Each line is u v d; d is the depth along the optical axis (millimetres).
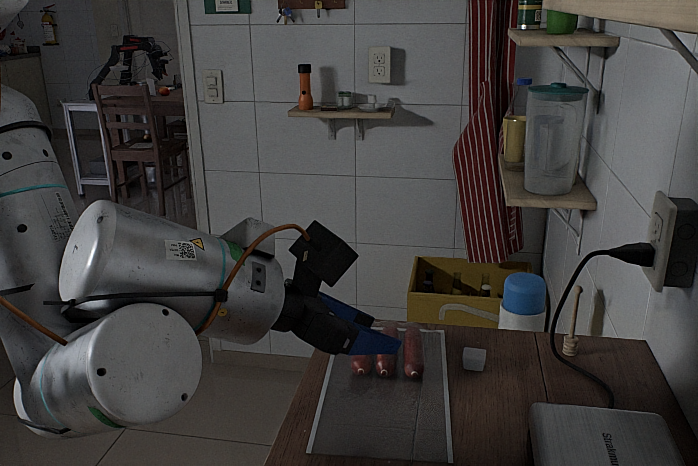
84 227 537
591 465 587
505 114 1893
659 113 941
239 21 2031
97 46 6572
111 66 4361
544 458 599
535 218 2081
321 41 2006
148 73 6671
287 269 2323
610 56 1278
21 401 591
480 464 696
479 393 821
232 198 2261
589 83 1351
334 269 649
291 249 685
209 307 569
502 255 1985
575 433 630
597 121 1368
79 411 511
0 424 2178
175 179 5158
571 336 900
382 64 1952
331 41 2000
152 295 524
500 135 1873
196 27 2064
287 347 2447
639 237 1010
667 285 778
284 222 2257
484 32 1850
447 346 933
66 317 556
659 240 779
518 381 846
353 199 2177
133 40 4786
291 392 2334
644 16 308
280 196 2224
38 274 563
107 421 500
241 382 2400
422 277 2204
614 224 1173
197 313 567
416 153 2078
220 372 2466
